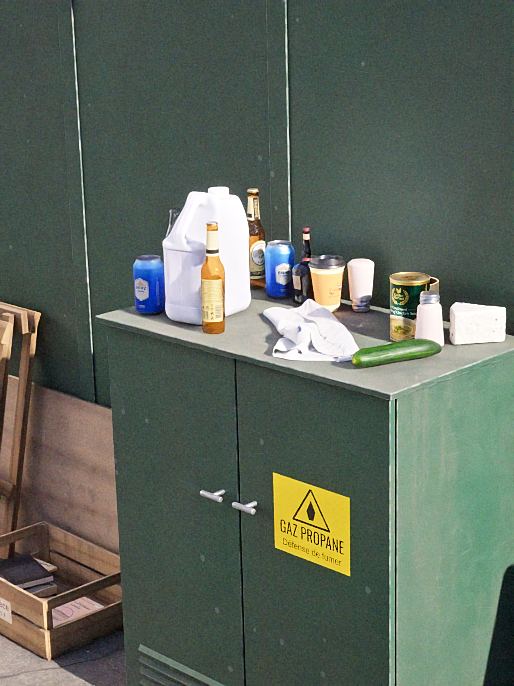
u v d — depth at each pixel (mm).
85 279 3916
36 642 3658
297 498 2870
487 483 2907
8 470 4277
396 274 2944
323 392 2756
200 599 3159
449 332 2981
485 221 2946
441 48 2931
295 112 3250
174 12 3457
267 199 3372
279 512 2916
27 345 4124
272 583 2979
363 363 2735
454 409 2782
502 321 2894
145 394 3140
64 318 4031
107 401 3973
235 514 3015
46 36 3819
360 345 2908
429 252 3066
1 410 4083
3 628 3766
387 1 3002
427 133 3002
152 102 3581
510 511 2984
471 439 2840
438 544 2826
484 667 3022
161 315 3166
